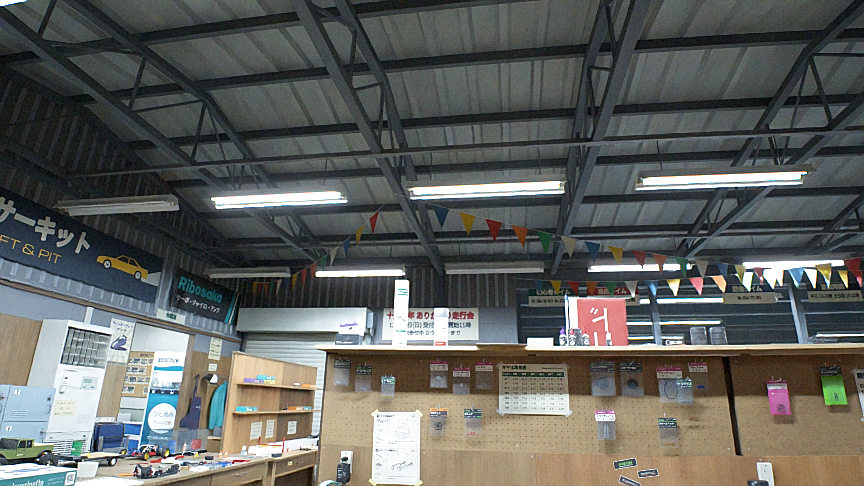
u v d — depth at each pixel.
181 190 6.357
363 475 2.027
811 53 3.639
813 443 1.791
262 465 3.678
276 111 4.877
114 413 5.264
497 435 1.996
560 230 6.301
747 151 4.752
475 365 2.105
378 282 7.908
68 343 4.445
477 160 5.414
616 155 5.195
